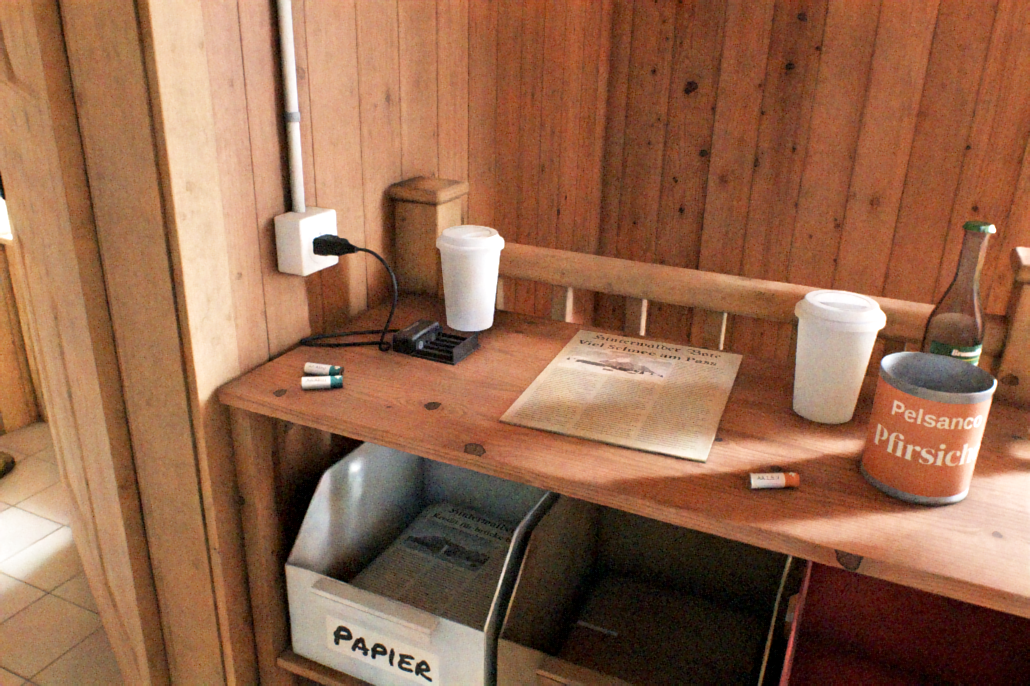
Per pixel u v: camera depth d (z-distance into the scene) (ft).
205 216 3.068
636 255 7.309
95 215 3.235
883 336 3.515
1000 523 2.529
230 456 3.427
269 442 3.439
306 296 3.777
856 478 2.754
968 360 3.014
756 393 3.354
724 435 3.011
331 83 3.667
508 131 5.366
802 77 6.286
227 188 3.214
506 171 5.445
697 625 3.848
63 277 3.796
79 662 5.711
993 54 5.734
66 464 6.123
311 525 3.710
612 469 2.765
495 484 4.421
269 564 3.587
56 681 5.547
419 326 3.715
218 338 3.242
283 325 3.666
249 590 3.699
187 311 3.076
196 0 2.855
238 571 3.606
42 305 5.161
